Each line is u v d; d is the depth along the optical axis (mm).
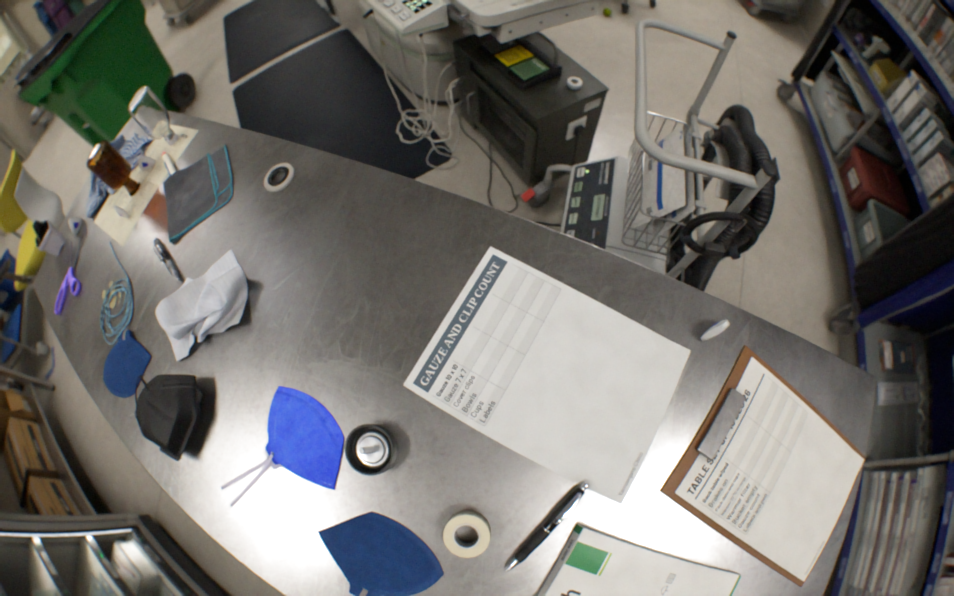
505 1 879
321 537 373
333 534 373
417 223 527
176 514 1065
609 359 454
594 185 1120
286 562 360
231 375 449
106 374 434
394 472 410
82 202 592
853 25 1190
